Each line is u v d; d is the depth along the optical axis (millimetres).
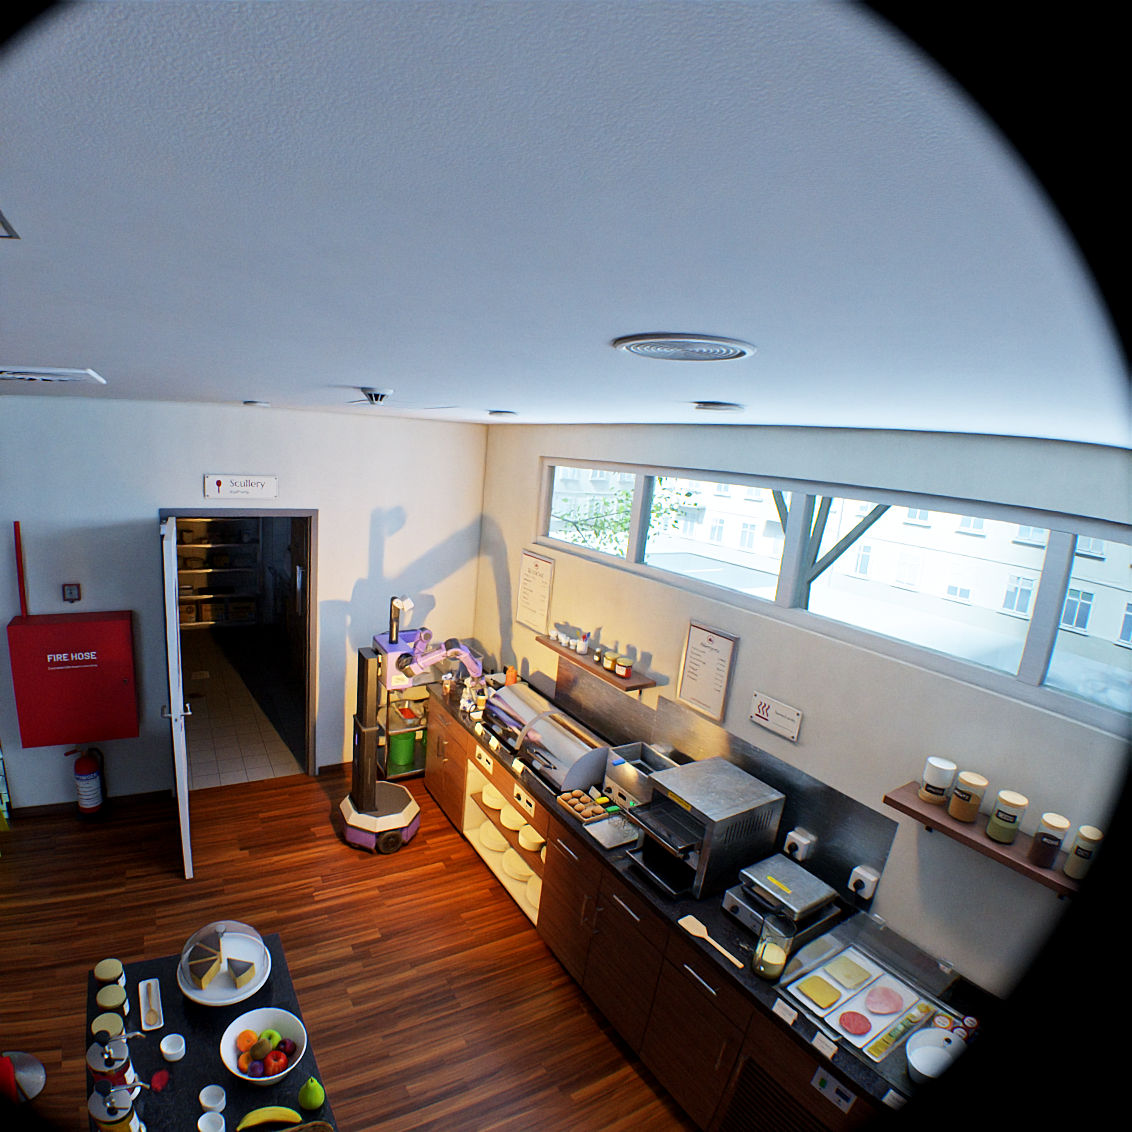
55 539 3545
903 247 399
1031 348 607
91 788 3758
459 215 439
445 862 3749
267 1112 1344
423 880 3573
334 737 4647
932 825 1715
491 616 4709
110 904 3116
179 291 718
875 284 494
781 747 2461
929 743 1913
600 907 2600
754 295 584
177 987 1729
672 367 1124
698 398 1652
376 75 259
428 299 718
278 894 3357
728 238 436
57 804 3836
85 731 3637
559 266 551
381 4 207
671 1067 2179
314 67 252
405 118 299
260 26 220
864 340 718
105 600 3744
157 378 2012
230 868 3531
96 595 3714
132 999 1659
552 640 3696
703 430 2790
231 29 221
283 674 6567
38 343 1174
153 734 4045
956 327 587
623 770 2854
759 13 189
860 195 330
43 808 3800
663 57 228
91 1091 1332
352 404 3084
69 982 2569
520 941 3135
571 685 3791
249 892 3349
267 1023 1589
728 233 426
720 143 296
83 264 589
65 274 628
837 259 448
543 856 3176
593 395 1799
